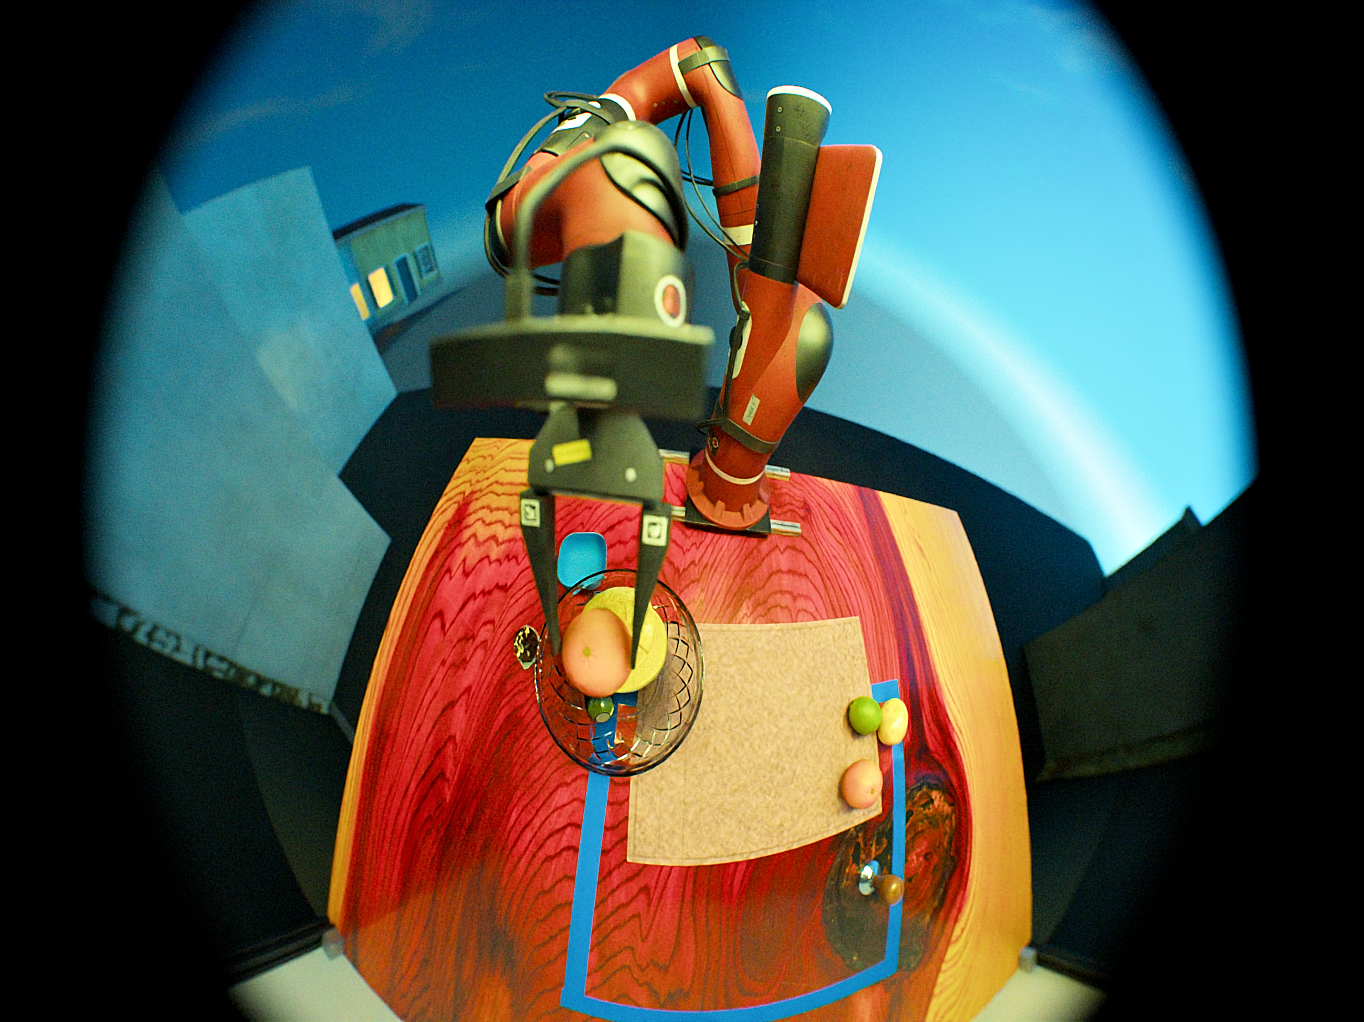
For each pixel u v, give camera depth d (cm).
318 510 75.6
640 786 31.8
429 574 47.5
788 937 15.6
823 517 60.4
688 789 31.7
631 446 16.8
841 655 42.3
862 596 49.1
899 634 43.5
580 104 15.6
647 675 32.4
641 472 17.2
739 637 45.3
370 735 24.7
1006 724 23.6
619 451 16.8
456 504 58.8
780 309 29.8
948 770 24.6
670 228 13.6
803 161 16.2
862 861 20.6
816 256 22.2
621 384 8.4
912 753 29.3
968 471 227.7
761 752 34.5
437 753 28.5
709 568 53.0
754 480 50.7
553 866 22.9
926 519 61.3
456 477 63.9
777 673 41.6
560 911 18.5
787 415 38.3
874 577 51.4
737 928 18.0
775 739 35.5
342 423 183.7
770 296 29.0
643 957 15.2
